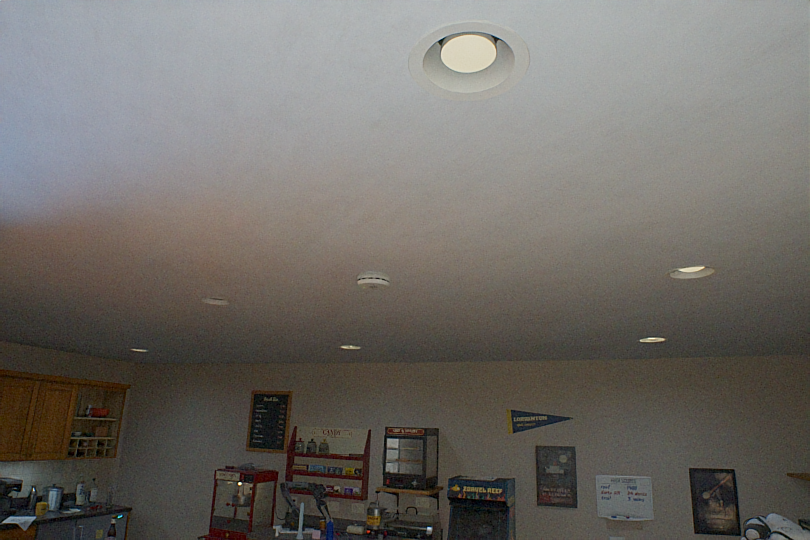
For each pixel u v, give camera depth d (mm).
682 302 2347
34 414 4587
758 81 846
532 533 4138
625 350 3811
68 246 1843
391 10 737
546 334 3249
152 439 5701
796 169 1125
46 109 996
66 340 4398
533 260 1827
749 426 3827
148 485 5547
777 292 2131
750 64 807
